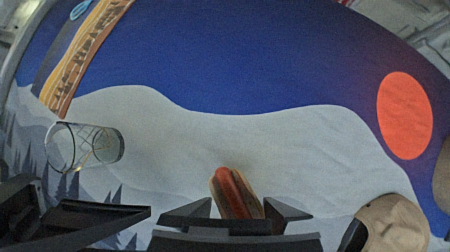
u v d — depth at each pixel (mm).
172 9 269
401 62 217
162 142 255
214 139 248
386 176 213
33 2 338
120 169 261
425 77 208
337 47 234
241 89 247
